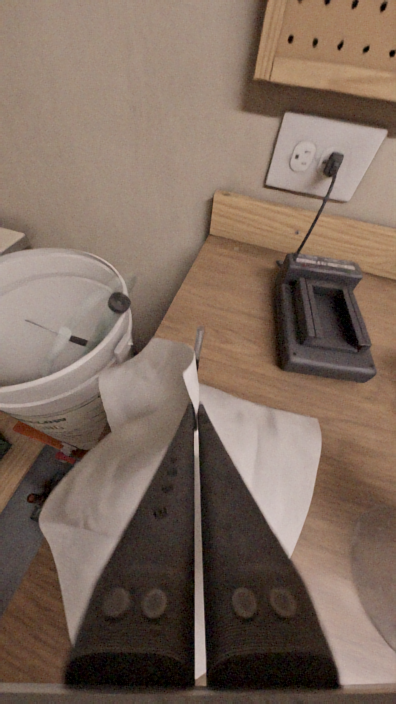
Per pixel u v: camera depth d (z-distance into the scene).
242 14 0.258
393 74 0.240
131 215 0.491
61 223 0.565
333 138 0.307
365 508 0.213
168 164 0.397
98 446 0.175
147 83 0.326
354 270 0.315
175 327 0.317
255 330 0.323
